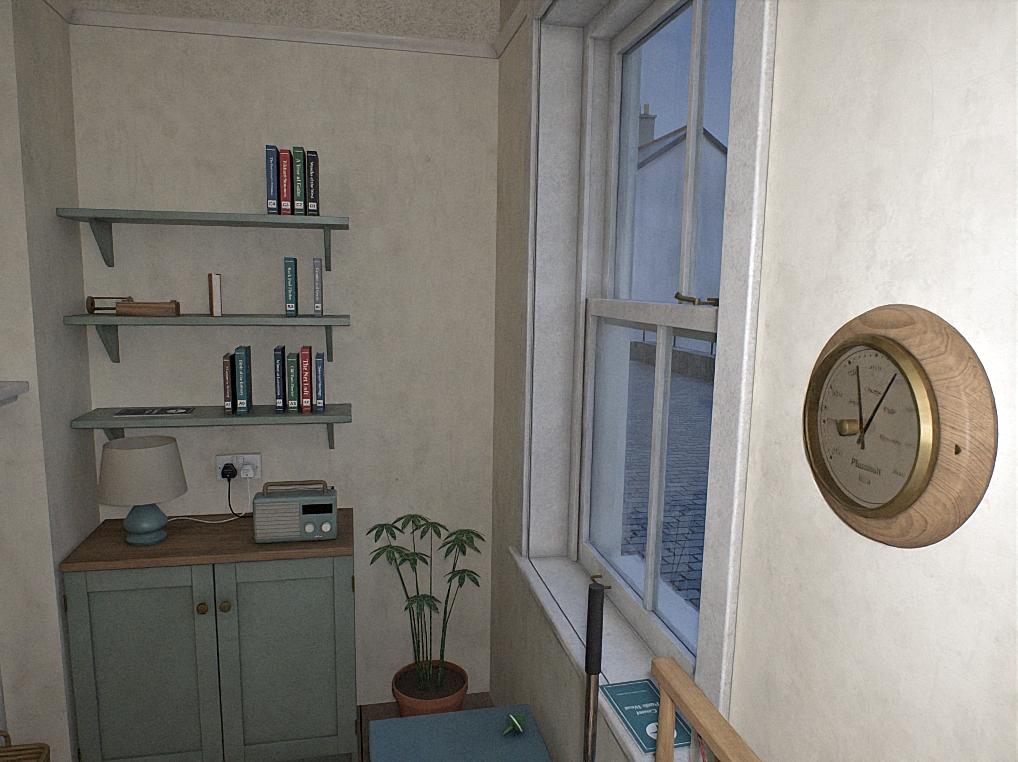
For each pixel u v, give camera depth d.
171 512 2.430
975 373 0.576
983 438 0.567
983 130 0.580
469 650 2.751
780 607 0.873
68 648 2.090
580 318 1.997
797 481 0.837
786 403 0.856
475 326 2.568
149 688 2.131
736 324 0.929
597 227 1.985
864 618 0.728
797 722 0.841
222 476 2.391
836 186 0.761
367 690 2.683
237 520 2.398
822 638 0.794
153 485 2.085
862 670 0.731
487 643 2.763
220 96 2.273
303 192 2.199
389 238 2.455
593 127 1.941
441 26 2.389
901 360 0.615
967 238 0.598
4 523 1.953
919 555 0.655
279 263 2.388
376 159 2.407
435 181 2.461
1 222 1.844
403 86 2.391
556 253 2.011
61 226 2.090
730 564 0.955
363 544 2.596
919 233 0.650
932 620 0.640
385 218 2.443
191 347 2.366
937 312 0.631
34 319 1.903
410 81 2.394
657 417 1.563
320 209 2.392
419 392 2.558
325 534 2.224
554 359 2.056
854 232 0.735
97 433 2.341
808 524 0.817
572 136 1.972
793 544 0.846
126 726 2.132
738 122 0.915
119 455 2.057
